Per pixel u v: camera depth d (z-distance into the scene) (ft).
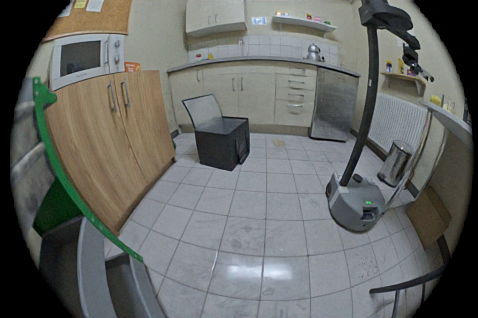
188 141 4.956
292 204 2.310
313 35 3.828
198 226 1.970
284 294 1.012
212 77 4.181
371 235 1.364
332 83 3.476
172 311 0.729
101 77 1.007
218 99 4.610
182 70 4.097
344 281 0.921
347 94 3.519
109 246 1.255
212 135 2.904
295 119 4.578
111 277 0.694
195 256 1.513
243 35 4.438
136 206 2.193
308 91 3.944
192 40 4.701
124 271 0.875
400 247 0.830
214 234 1.856
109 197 1.440
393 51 1.412
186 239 1.743
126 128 1.807
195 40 4.702
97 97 1.061
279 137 4.992
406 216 1.257
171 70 3.997
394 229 1.207
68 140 0.686
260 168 3.331
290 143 4.527
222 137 2.814
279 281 1.183
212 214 2.194
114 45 1.000
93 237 0.500
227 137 2.785
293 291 1.025
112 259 0.826
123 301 0.484
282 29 3.995
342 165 3.258
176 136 5.533
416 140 1.448
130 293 0.640
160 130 2.807
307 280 1.118
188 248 1.613
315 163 3.419
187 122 5.275
